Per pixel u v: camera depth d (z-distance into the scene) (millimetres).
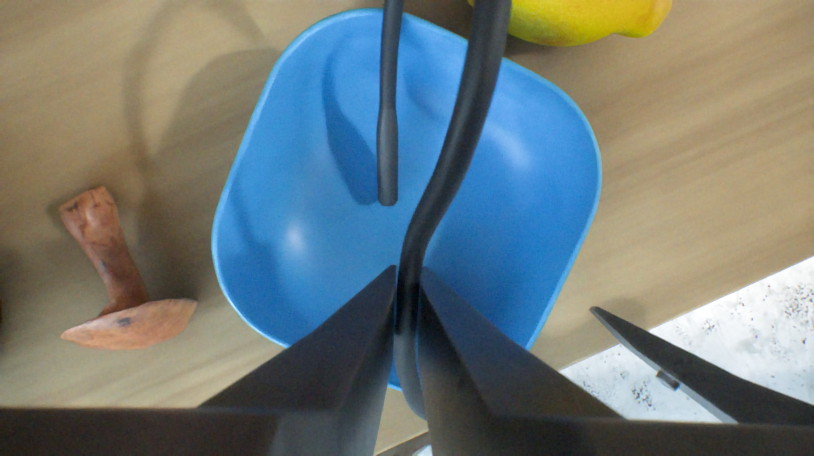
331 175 165
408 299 100
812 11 176
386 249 171
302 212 165
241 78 165
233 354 178
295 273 163
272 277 155
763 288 295
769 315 297
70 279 170
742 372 301
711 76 177
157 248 170
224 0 161
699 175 181
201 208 170
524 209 166
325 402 55
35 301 170
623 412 299
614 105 175
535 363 67
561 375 64
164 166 167
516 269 162
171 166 167
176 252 171
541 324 136
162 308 148
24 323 171
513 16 136
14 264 168
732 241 186
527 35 144
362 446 73
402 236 171
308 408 54
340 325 75
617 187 180
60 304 171
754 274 188
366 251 171
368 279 170
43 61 160
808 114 181
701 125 179
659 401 300
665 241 184
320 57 138
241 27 163
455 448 71
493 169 169
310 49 129
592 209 133
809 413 110
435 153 168
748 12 174
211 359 177
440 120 165
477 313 84
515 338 144
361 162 166
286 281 159
